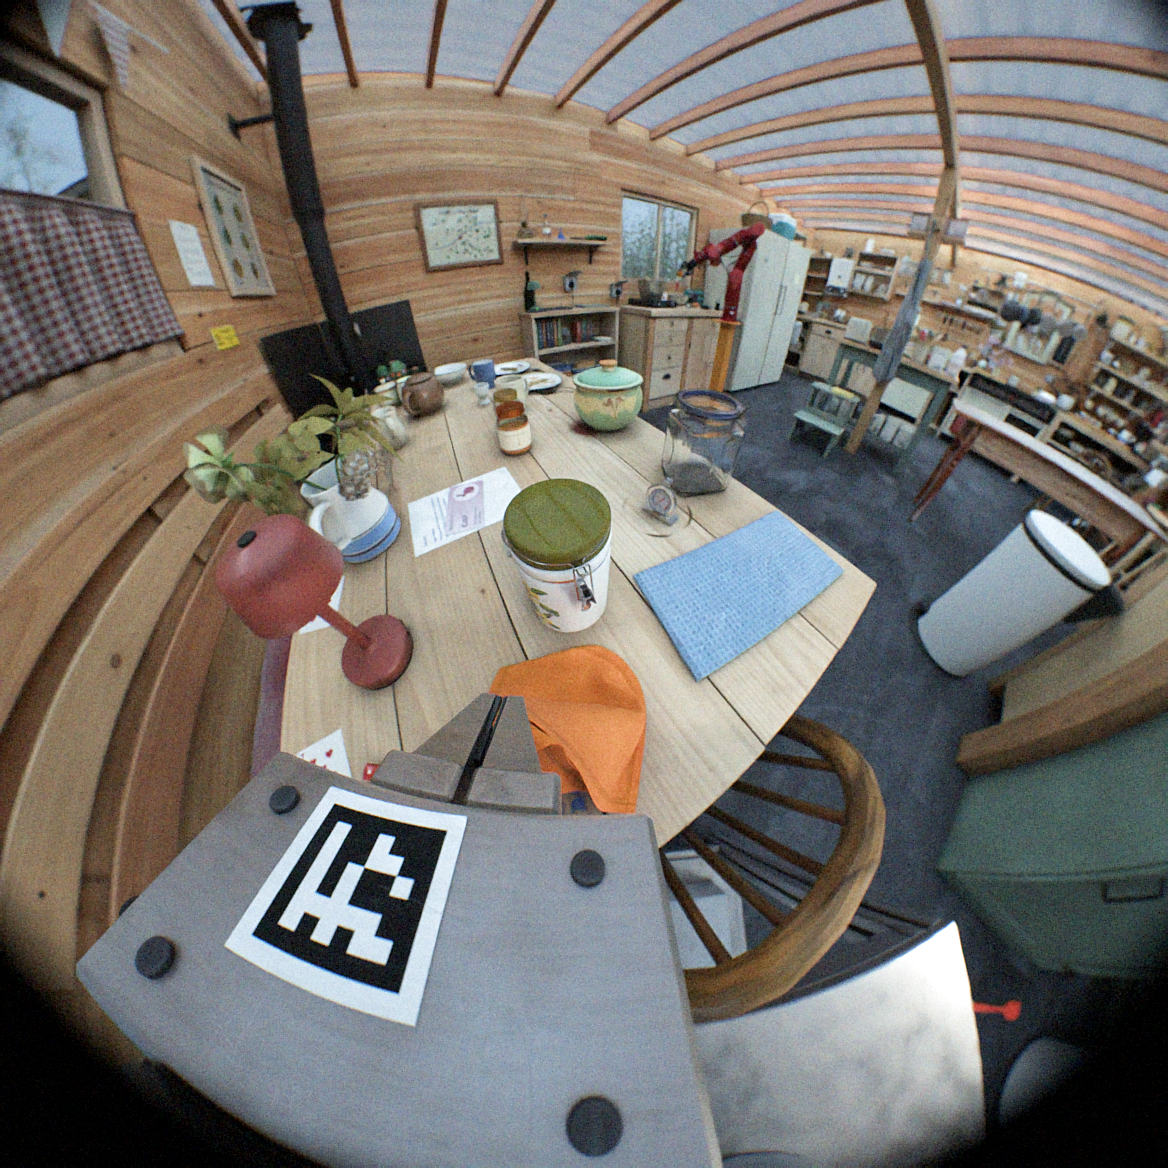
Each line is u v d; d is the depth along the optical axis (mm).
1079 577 276
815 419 1981
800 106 916
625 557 394
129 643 155
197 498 380
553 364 2271
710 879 353
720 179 2030
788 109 970
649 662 280
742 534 413
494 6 452
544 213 1652
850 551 1241
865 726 638
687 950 214
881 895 256
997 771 307
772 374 3243
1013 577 476
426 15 422
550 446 635
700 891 313
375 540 376
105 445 181
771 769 610
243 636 424
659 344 2195
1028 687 390
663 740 218
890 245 2307
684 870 376
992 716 488
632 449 620
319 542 182
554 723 118
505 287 1848
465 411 818
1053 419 1190
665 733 223
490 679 264
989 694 551
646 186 1827
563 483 280
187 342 393
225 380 547
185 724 191
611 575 371
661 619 312
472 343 1961
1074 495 515
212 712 264
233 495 229
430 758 56
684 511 467
